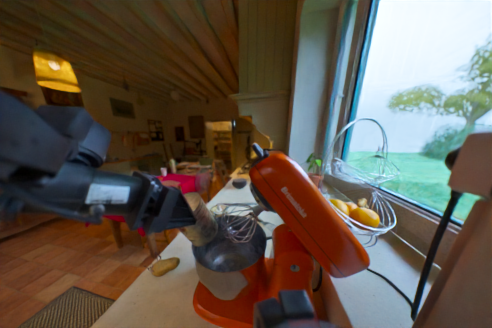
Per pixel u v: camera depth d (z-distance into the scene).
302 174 0.247
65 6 1.380
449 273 0.156
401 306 0.287
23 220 1.968
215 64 2.592
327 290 0.363
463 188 0.145
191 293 0.418
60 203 0.140
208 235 0.309
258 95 1.475
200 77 3.127
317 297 0.404
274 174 0.250
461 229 0.148
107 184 0.168
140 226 0.186
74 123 0.161
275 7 1.298
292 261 0.305
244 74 1.506
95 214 0.144
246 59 1.465
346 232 0.256
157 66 2.520
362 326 0.257
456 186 0.150
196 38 1.922
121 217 1.407
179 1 1.406
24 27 1.696
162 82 3.377
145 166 4.071
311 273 0.307
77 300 1.145
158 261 0.472
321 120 1.231
